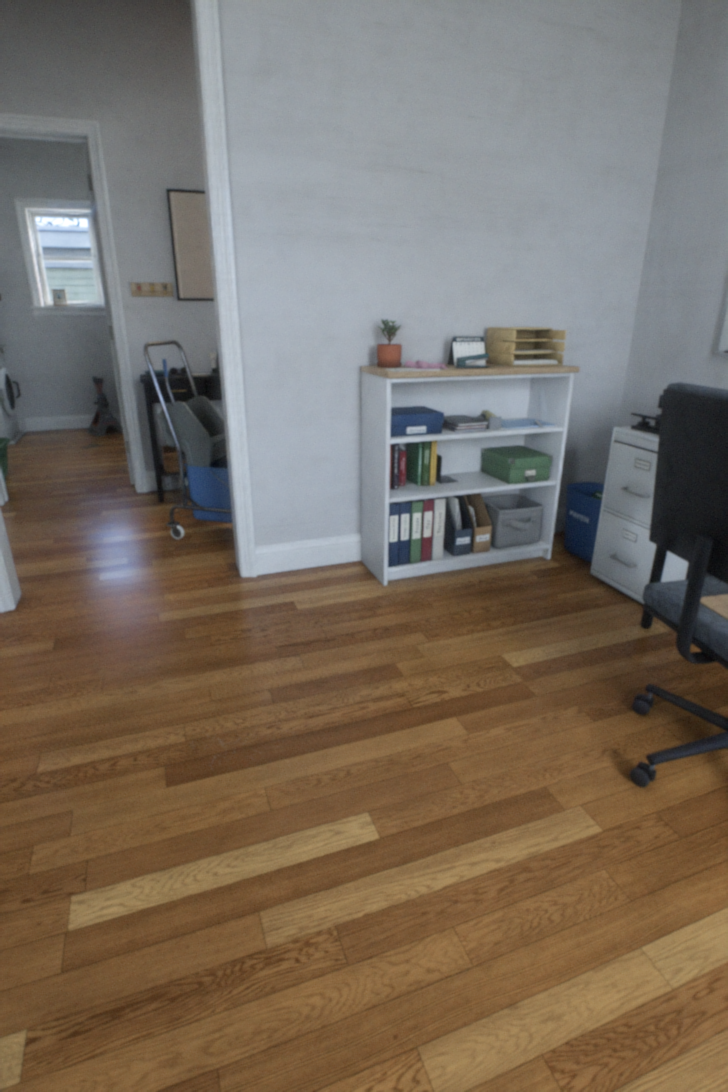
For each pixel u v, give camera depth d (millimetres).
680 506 1324
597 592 2542
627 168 2639
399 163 2299
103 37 3049
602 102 2491
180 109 3280
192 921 1156
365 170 2266
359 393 2578
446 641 2161
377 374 2340
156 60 3163
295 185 2200
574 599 2480
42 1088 893
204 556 2909
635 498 2367
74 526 3314
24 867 1265
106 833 1353
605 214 2683
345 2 2044
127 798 1453
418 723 1727
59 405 6016
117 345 3585
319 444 2598
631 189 2683
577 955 1093
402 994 1030
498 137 2394
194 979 1052
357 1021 989
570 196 2593
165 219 3447
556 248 2658
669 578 2319
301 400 2500
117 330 3558
